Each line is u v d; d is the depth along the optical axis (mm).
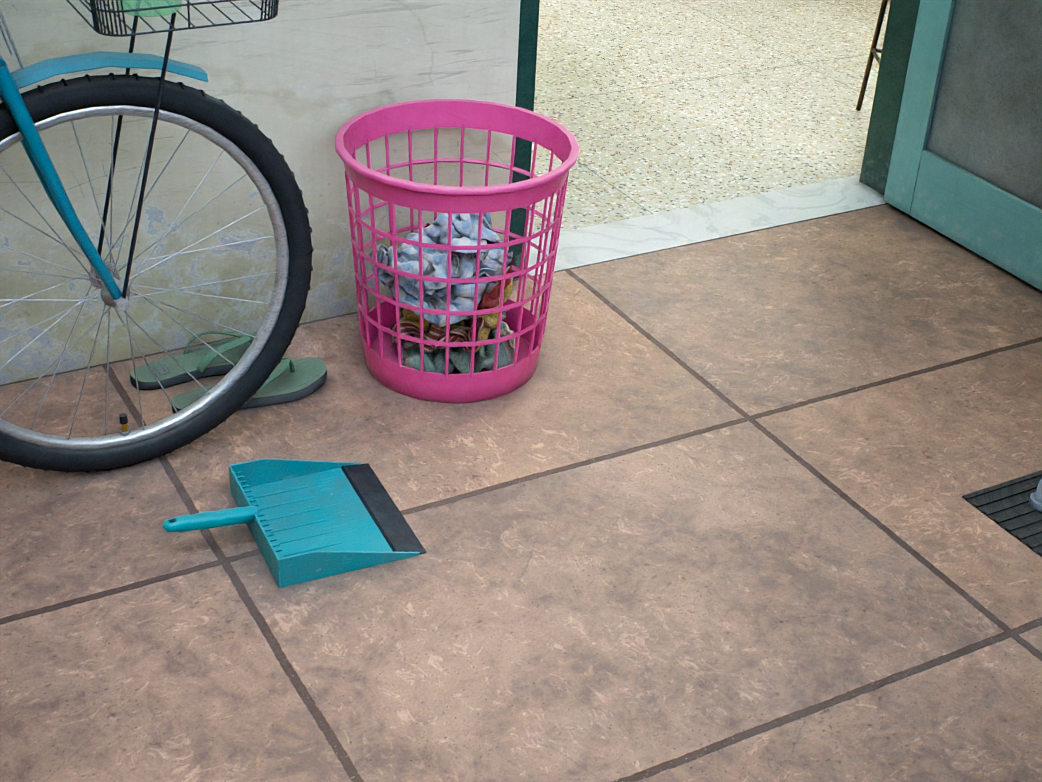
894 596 2101
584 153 3447
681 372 2609
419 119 2557
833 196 3303
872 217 3216
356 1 2451
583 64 3979
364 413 2444
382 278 2422
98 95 1975
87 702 1844
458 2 2543
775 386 2583
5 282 2386
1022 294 2934
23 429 2173
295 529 2161
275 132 2492
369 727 1831
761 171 3406
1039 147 2864
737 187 3320
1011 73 2886
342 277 2691
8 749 1771
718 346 2695
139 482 2248
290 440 2366
